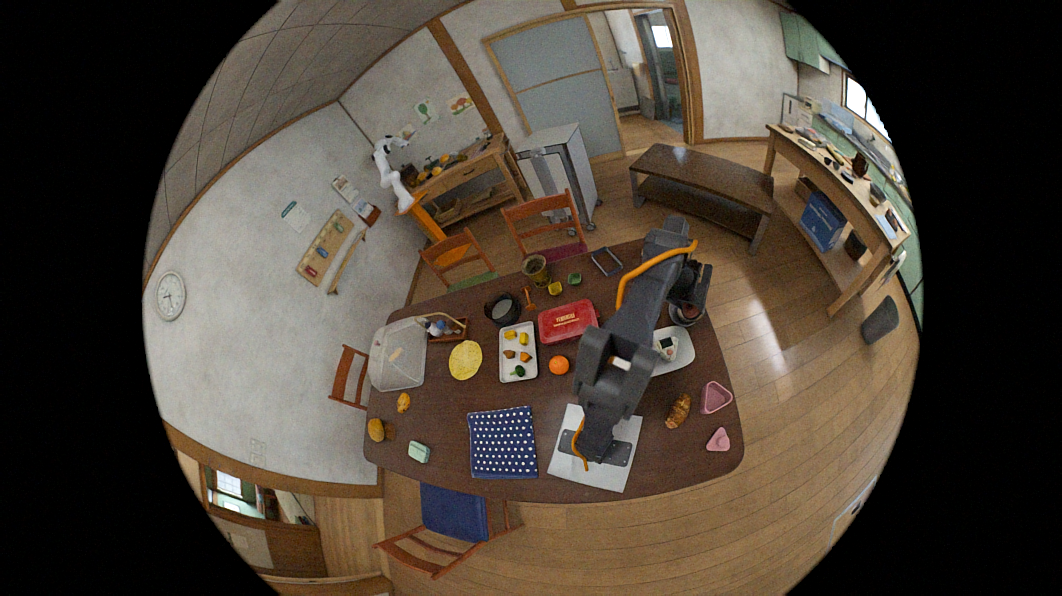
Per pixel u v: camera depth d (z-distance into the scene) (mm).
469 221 2961
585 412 319
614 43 2450
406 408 831
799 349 799
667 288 275
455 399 783
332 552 866
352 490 1067
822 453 364
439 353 930
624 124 3136
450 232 3012
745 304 1142
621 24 1798
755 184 1063
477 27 1176
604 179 2384
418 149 2330
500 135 2182
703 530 571
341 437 1239
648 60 2014
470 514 725
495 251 2372
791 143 655
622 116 3392
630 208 1990
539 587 642
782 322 945
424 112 1937
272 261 1000
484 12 1027
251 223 786
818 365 662
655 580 470
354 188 1855
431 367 906
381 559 871
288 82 447
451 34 1199
